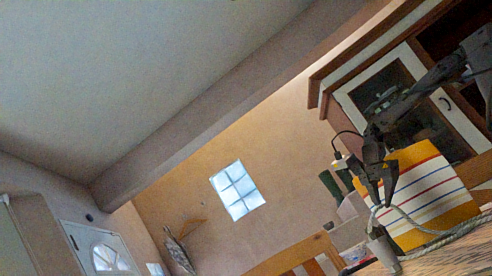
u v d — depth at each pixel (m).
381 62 2.260
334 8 2.558
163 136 3.017
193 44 2.373
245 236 3.744
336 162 0.735
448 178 0.826
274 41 2.697
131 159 3.127
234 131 3.799
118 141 2.928
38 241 2.352
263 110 3.693
